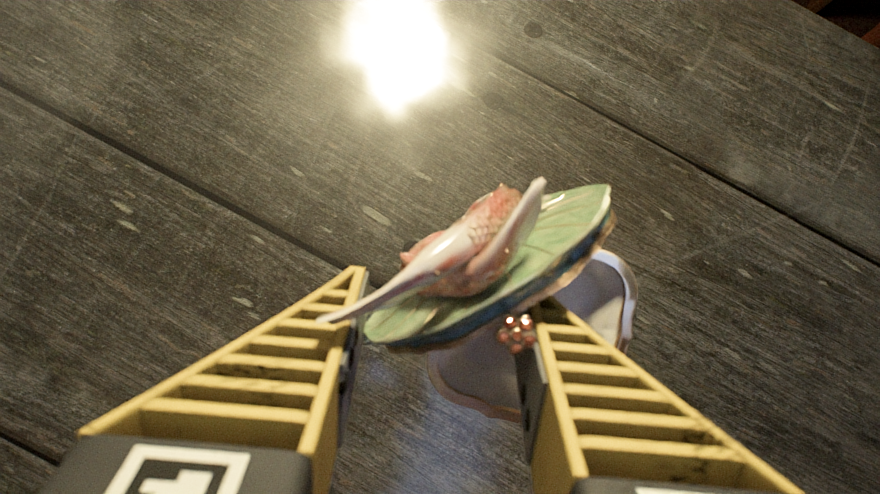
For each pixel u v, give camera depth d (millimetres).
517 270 147
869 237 504
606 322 203
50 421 422
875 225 506
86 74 463
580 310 214
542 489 128
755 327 482
